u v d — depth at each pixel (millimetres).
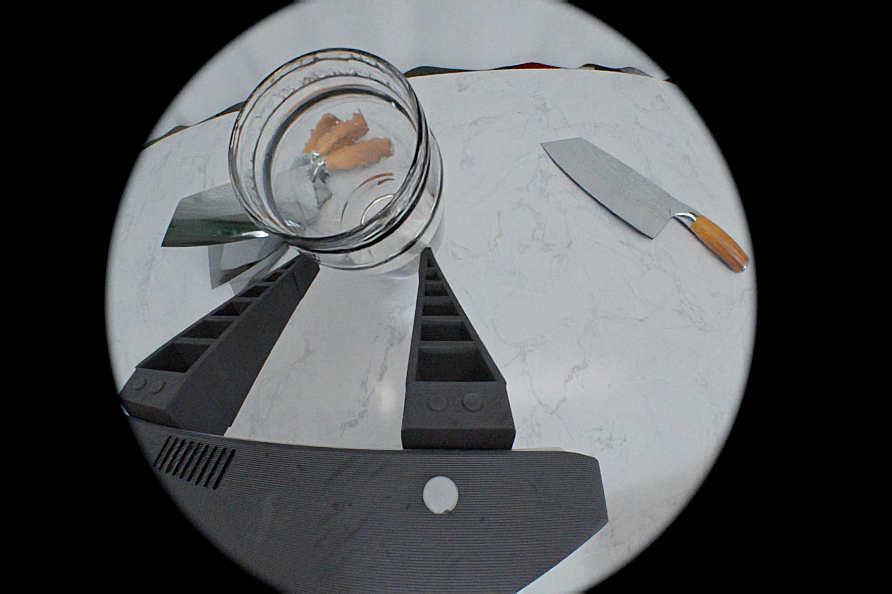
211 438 50
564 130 400
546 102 424
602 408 270
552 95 430
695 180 358
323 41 400
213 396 76
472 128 411
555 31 402
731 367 269
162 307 345
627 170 359
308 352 311
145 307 347
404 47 435
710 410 257
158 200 418
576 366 286
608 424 265
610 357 287
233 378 86
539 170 375
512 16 382
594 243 333
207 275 356
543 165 378
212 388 76
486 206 360
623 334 294
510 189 367
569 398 276
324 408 289
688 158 373
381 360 302
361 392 292
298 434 281
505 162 384
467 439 59
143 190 435
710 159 372
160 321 338
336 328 318
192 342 81
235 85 455
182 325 333
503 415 59
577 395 277
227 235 315
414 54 455
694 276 309
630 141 387
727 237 294
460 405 61
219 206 321
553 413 273
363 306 325
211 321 92
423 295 103
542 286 319
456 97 439
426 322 89
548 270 325
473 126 412
